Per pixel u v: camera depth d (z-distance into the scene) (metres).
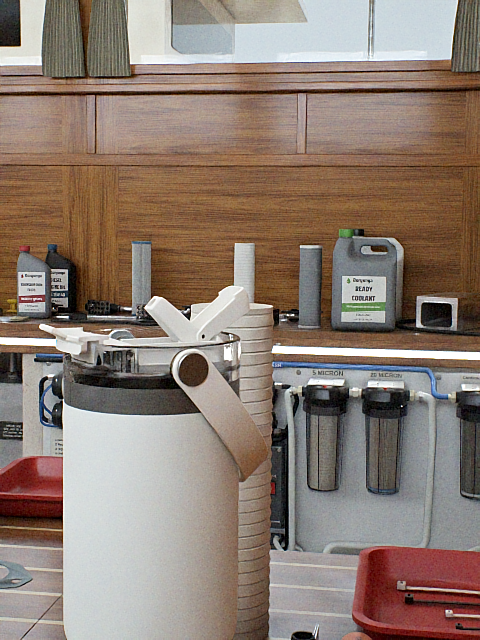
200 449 0.490
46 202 3.480
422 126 3.252
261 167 3.348
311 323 2.976
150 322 3.111
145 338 0.533
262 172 3.349
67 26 3.375
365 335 2.875
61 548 0.959
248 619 0.738
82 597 0.501
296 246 3.354
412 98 3.249
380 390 2.763
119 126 3.413
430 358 2.852
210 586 0.501
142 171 3.415
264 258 3.375
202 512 0.494
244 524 0.729
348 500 2.930
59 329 0.514
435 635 0.700
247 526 0.731
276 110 3.323
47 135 3.457
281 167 3.338
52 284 3.401
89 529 0.494
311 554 0.950
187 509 0.489
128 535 0.486
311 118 3.307
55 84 3.391
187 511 0.489
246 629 0.738
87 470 0.492
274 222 3.358
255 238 3.374
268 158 3.334
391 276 2.899
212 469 0.496
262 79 3.321
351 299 2.920
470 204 3.251
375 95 3.267
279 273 3.372
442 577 0.867
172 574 0.489
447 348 2.842
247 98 3.334
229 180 3.370
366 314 2.918
